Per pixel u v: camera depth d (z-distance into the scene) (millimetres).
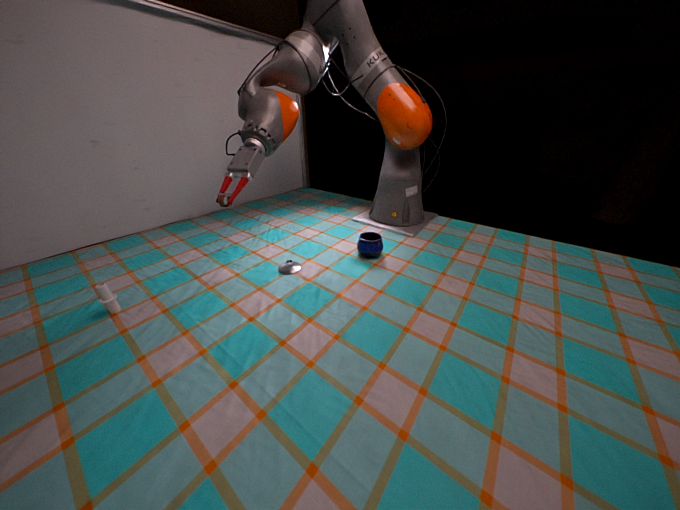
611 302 571
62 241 762
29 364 422
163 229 936
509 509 267
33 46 621
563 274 673
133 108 805
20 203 675
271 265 709
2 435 327
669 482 287
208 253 771
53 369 413
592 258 752
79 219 781
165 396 374
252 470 296
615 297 587
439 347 456
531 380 399
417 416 350
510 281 643
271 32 2340
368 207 1179
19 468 296
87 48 689
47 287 613
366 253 729
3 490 279
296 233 908
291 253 773
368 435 329
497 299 579
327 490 280
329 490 280
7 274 663
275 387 387
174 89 873
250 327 498
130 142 822
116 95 764
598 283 637
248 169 584
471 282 639
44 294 589
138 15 748
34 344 459
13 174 652
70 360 429
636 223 2877
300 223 995
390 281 641
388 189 920
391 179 901
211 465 300
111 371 410
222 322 510
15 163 650
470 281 643
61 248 765
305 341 467
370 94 786
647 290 612
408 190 902
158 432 331
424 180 4916
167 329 493
